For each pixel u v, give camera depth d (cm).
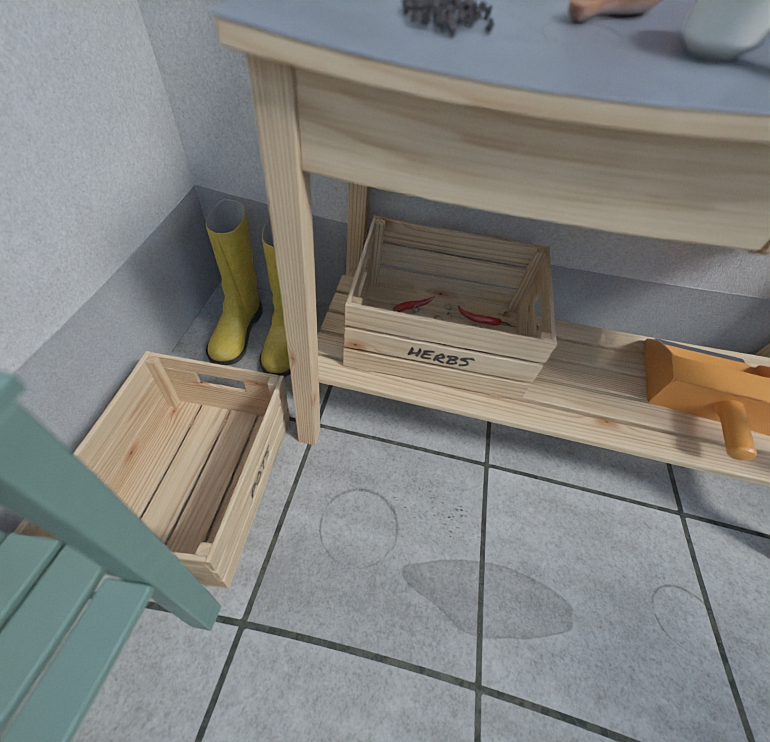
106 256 92.5
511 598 93.1
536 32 48.7
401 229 100.1
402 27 46.3
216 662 82.2
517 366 87.0
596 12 50.5
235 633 84.8
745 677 91.1
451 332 82.5
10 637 52.4
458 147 48.6
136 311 104.2
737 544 106.2
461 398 94.7
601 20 51.7
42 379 84.2
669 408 98.7
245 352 123.8
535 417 93.7
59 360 86.7
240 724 77.9
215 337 120.6
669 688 88.1
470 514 102.6
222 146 107.6
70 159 81.1
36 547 57.5
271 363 117.1
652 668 89.5
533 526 102.7
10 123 71.1
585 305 120.9
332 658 83.9
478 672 85.2
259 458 90.5
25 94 72.7
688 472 116.0
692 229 51.1
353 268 119.8
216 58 94.3
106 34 85.1
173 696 79.3
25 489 33.3
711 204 49.0
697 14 45.1
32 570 56.1
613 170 47.8
